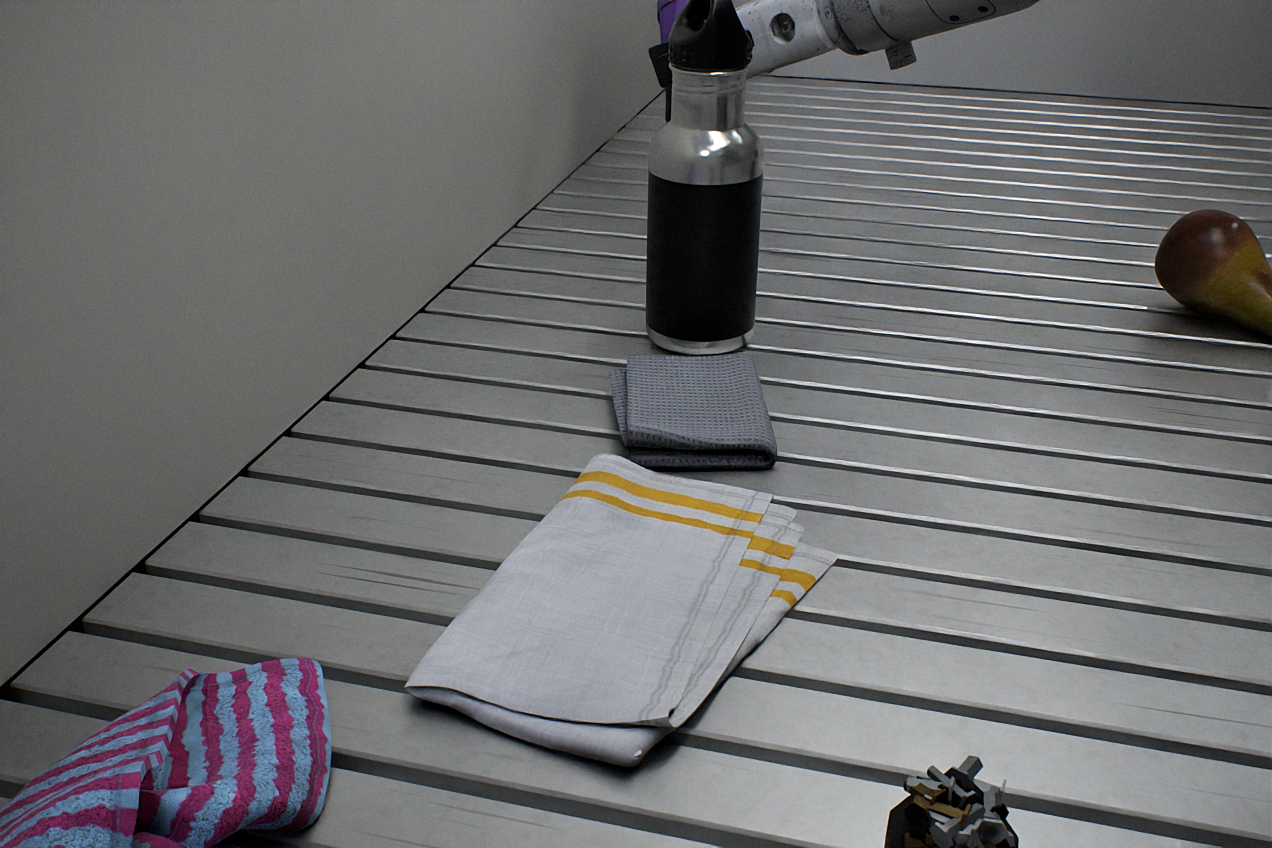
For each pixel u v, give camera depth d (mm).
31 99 511
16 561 537
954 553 635
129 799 411
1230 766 502
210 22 621
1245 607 596
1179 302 910
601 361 838
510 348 852
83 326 559
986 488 700
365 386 797
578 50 1179
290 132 706
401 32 823
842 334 874
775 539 635
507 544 639
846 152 1278
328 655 559
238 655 566
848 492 686
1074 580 615
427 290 915
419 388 795
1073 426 756
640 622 569
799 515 665
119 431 593
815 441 737
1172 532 653
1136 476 704
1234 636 576
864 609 592
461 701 521
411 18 834
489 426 751
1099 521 662
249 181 673
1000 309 916
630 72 1360
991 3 831
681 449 711
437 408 772
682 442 697
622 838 466
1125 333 886
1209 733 519
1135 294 944
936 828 412
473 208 980
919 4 858
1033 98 1487
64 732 514
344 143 768
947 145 1304
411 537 644
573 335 870
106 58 552
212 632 573
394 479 695
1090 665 566
